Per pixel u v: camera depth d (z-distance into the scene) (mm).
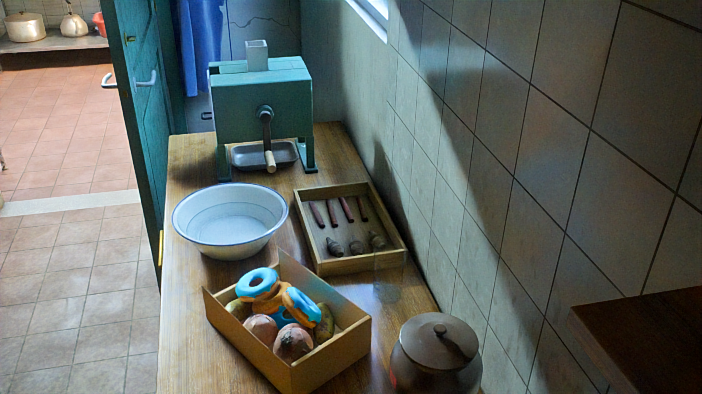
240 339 1176
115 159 3613
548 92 791
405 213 1498
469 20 1006
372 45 1657
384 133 1637
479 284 1089
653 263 629
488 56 951
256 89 1658
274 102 1690
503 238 972
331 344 1106
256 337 1112
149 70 2333
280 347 1081
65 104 4312
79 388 2149
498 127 945
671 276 605
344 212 1623
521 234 910
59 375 2199
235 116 1685
